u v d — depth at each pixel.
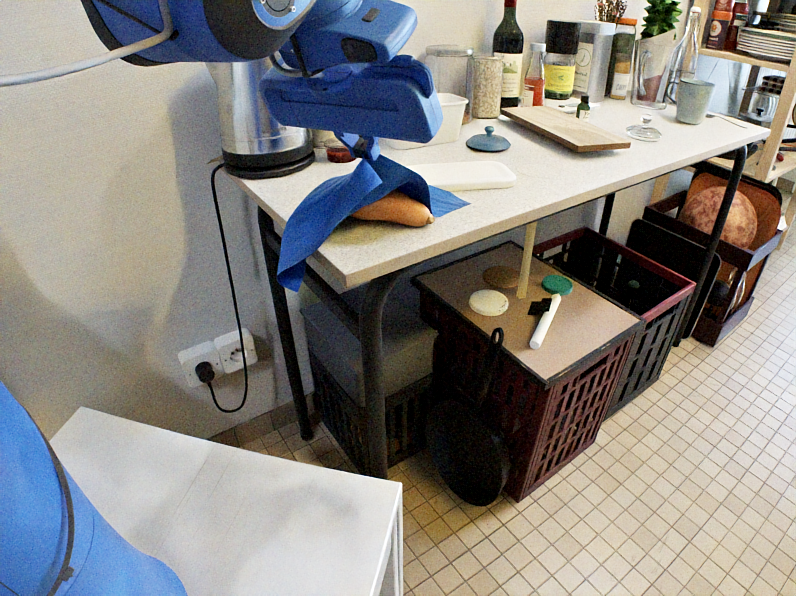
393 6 0.391
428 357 1.055
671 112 1.204
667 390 1.381
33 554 0.199
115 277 0.865
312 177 0.777
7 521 0.183
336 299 0.717
